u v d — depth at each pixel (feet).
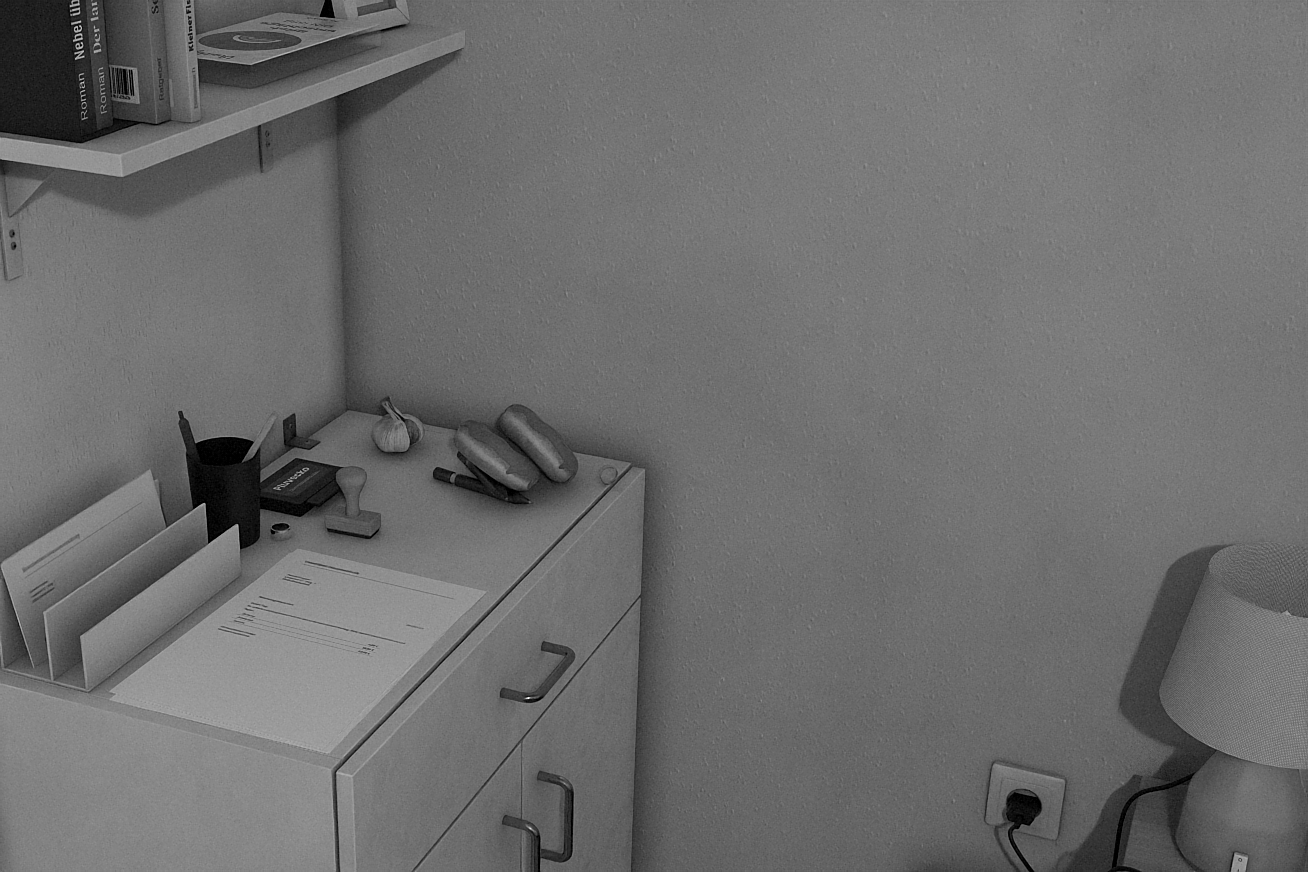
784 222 6.059
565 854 6.064
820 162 5.938
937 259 5.914
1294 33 5.274
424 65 6.330
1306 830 5.571
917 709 6.560
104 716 4.893
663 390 6.458
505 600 5.561
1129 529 6.015
